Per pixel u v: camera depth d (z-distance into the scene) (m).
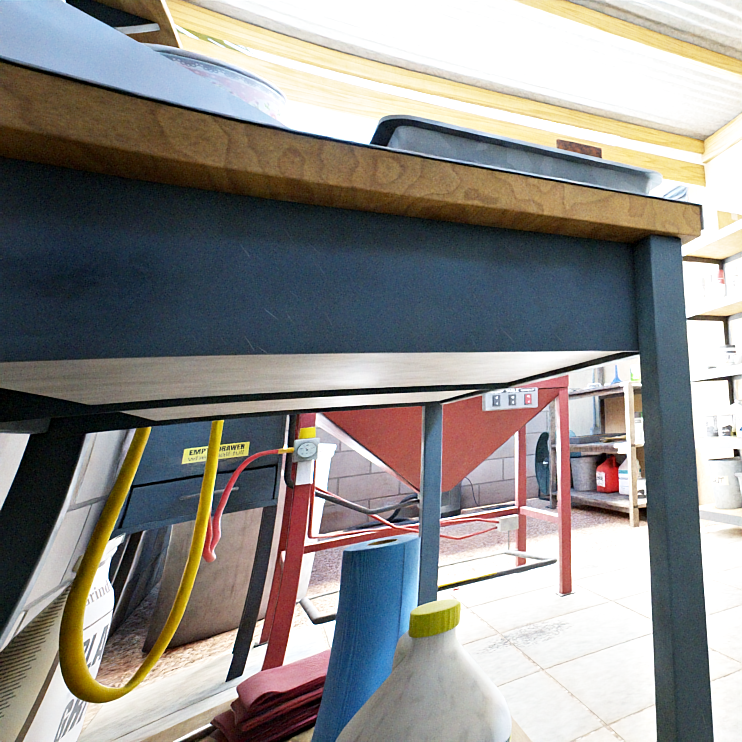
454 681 0.596
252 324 0.466
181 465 2.097
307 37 2.824
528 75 3.186
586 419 5.560
